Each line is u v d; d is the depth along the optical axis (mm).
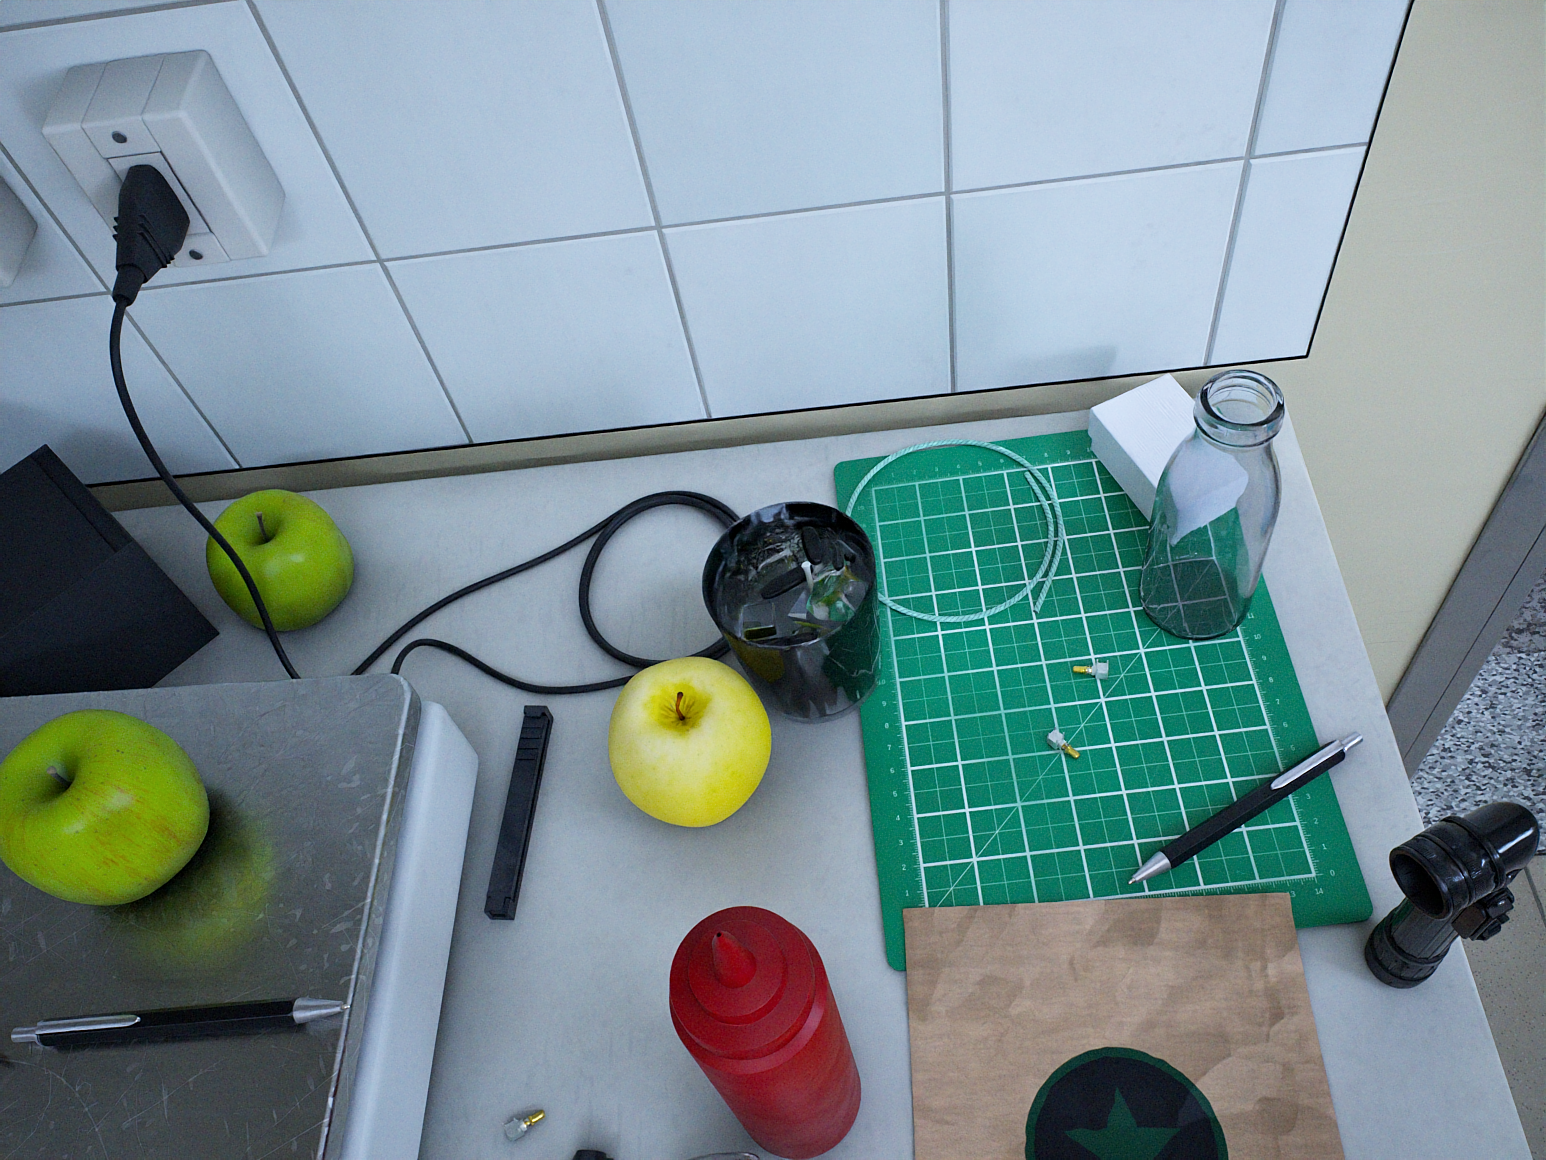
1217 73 603
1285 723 633
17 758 509
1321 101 617
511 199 648
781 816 640
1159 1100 546
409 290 696
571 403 773
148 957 525
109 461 802
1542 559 939
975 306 719
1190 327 739
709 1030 419
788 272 694
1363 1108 537
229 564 688
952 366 762
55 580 660
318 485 828
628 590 728
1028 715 652
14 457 796
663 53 584
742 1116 495
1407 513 895
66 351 724
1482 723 1521
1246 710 639
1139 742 637
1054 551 705
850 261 689
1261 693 643
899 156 635
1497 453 843
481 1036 597
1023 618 684
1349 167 650
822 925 607
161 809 511
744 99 605
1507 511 887
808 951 430
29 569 666
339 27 569
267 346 726
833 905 612
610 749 603
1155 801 619
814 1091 471
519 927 624
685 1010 423
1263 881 591
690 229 669
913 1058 568
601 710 686
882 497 739
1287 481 716
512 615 728
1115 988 573
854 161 637
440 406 772
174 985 517
